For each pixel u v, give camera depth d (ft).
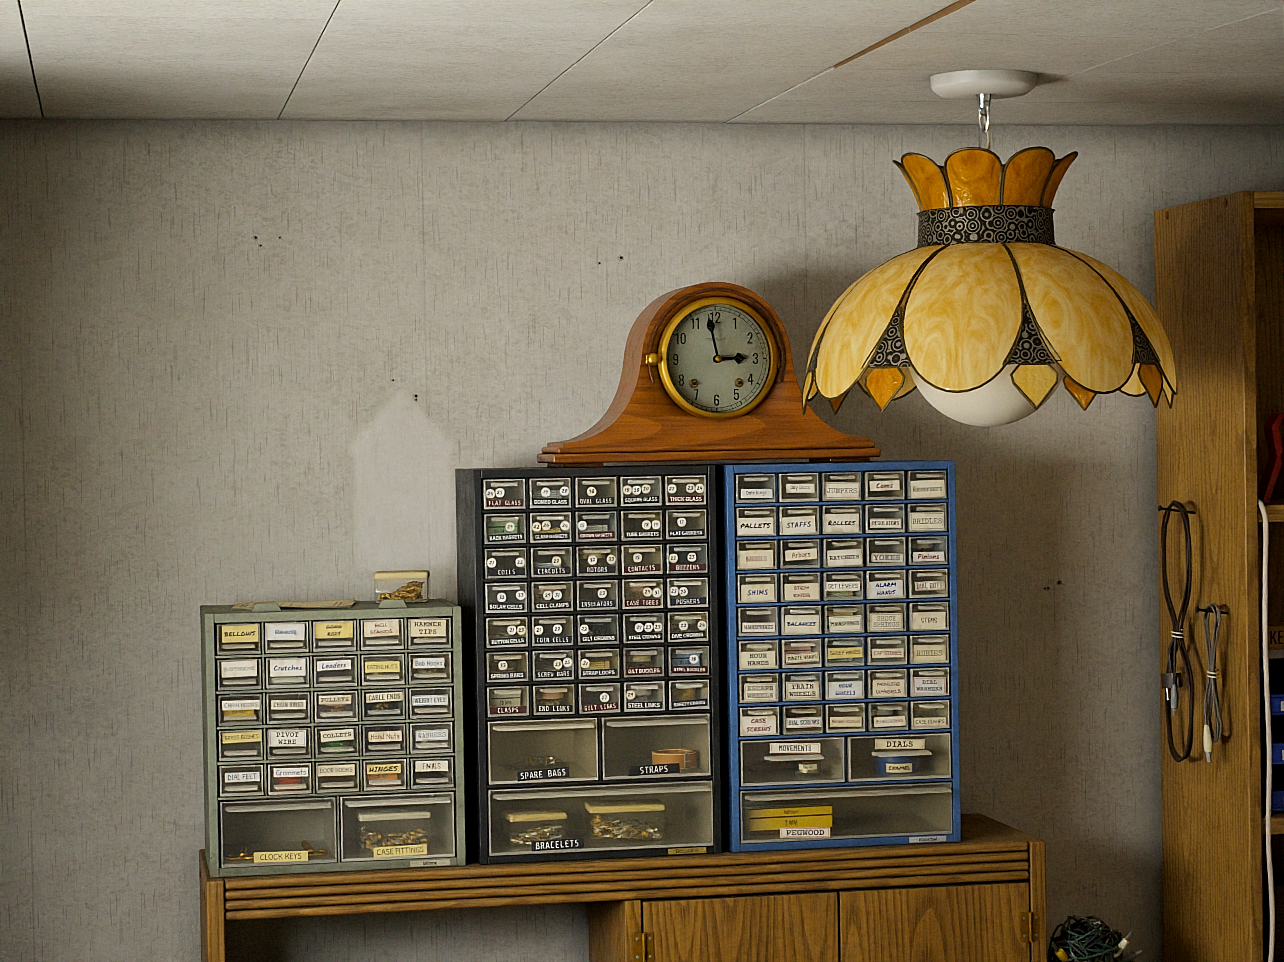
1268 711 11.474
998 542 12.420
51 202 11.571
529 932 12.022
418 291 11.883
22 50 9.522
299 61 9.937
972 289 10.043
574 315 12.020
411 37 9.389
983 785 12.424
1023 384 9.906
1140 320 10.260
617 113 11.715
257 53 9.703
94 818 11.645
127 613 11.659
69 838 11.626
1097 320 10.040
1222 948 11.812
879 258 12.289
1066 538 12.484
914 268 10.283
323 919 11.843
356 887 10.886
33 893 11.600
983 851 11.400
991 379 9.912
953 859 11.372
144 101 11.028
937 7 8.902
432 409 11.903
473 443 11.940
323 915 10.877
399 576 11.292
